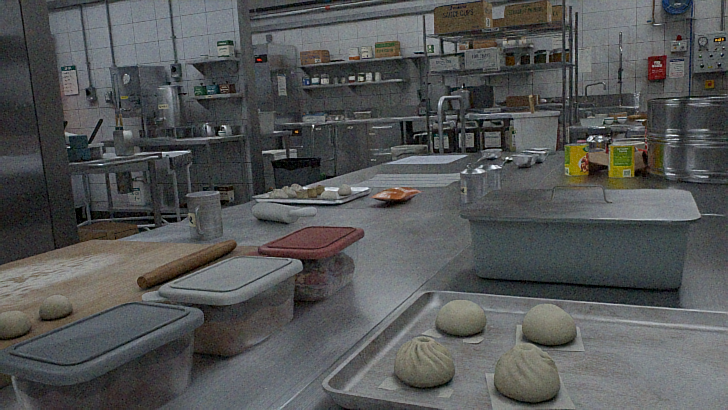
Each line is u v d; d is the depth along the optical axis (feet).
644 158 6.721
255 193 19.158
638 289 2.780
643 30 23.687
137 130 20.702
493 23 18.742
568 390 1.852
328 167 27.834
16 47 8.230
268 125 19.951
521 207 3.102
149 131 20.349
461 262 3.418
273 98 28.302
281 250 2.831
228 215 5.440
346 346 2.323
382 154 26.414
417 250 3.753
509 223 2.944
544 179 6.531
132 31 20.054
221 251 3.471
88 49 20.973
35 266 3.556
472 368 2.042
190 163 16.579
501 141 17.340
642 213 2.776
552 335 2.151
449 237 4.055
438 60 17.646
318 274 2.873
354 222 4.768
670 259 2.690
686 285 2.796
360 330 2.479
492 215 2.938
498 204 3.227
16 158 8.256
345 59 29.018
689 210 2.780
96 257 3.695
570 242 2.848
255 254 2.884
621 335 2.242
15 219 8.257
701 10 22.790
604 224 2.765
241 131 18.844
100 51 20.767
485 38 19.559
